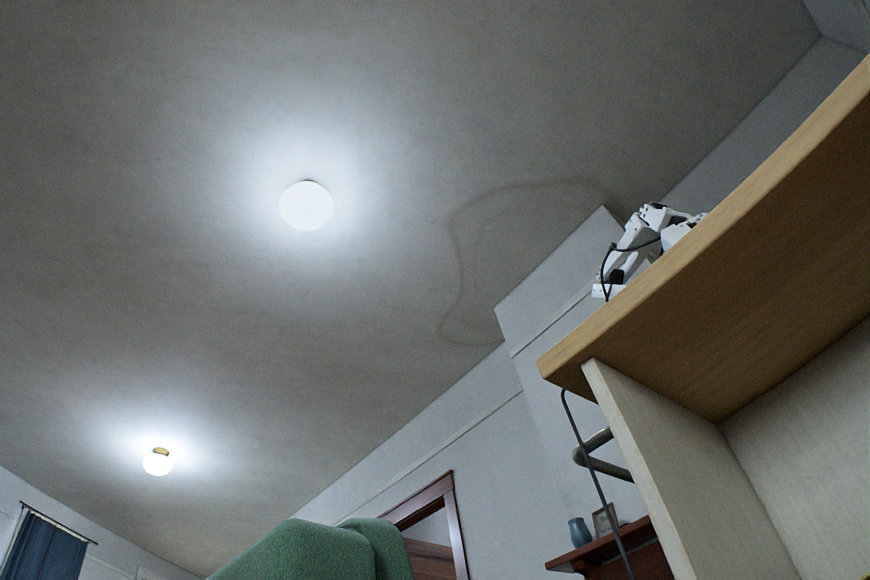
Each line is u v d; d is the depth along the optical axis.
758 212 0.372
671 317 0.456
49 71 2.155
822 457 0.460
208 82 2.237
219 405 3.969
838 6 1.672
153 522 5.687
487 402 3.380
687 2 1.973
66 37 2.056
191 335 3.398
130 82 2.218
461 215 2.765
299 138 2.441
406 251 2.932
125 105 2.293
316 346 3.489
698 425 0.551
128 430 4.242
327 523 4.611
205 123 2.373
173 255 2.922
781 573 0.401
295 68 2.206
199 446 4.415
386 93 2.294
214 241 2.859
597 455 2.102
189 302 3.185
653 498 0.368
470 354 3.579
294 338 3.430
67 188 2.590
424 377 3.751
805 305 0.451
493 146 2.482
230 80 2.235
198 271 3.010
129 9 1.997
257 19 2.056
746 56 2.119
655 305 0.444
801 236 0.389
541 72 2.223
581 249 2.735
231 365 3.622
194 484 4.946
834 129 0.318
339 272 3.033
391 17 2.062
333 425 4.181
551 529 2.470
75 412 4.062
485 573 2.724
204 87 2.252
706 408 0.573
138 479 4.895
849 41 1.814
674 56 2.146
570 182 2.624
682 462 0.439
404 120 2.386
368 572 0.551
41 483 5.065
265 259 2.956
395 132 2.428
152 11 2.010
